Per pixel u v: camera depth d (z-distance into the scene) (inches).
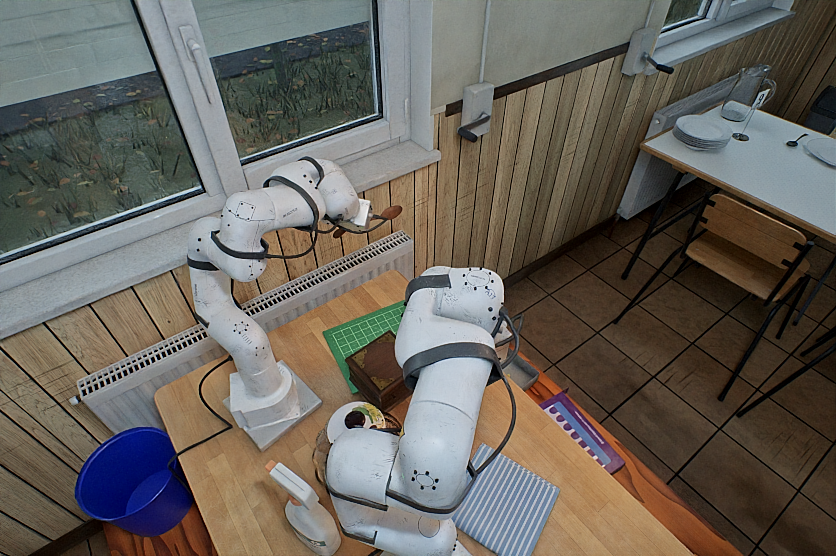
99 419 53.58
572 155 82.19
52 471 53.83
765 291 71.45
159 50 39.68
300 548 36.84
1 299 42.55
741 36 92.25
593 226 105.01
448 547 26.94
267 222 32.27
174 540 47.21
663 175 102.01
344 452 22.15
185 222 50.11
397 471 21.43
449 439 18.96
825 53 123.57
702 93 94.29
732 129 83.84
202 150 46.76
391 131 58.66
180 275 49.15
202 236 33.76
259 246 33.25
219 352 53.38
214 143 46.20
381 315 53.38
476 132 60.79
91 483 44.91
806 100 131.10
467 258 81.06
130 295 47.02
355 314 53.65
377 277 57.80
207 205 50.50
